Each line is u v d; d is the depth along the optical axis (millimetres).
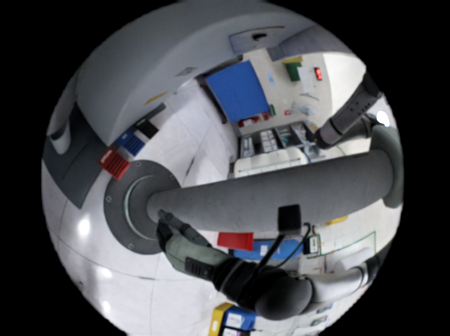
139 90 160
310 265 805
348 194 115
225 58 292
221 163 1495
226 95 1383
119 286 185
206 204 258
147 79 139
